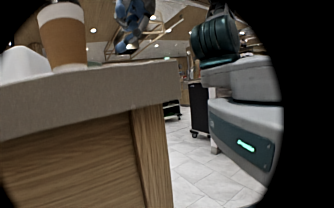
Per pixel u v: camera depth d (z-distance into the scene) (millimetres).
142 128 177
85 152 166
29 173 143
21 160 138
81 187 171
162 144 194
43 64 392
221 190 953
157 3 2250
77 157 163
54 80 113
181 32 3930
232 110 189
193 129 1927
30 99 107
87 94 126
